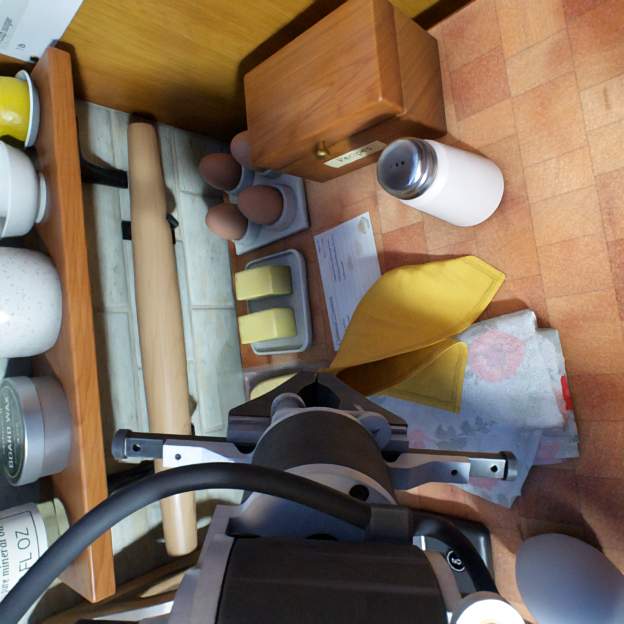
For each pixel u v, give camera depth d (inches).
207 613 3.48
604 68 12.47
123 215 21.01
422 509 16.63
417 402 14.98
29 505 14.57
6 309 13.63
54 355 15.48
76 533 4.24
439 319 15.05
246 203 19.01
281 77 15.59
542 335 13.19
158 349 18.81
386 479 6.23
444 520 5.54
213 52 18.47
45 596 16.67
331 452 6.03
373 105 13.13
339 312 19.07
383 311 15.91
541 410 12.70
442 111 15.48
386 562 4.04
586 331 12.92
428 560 4.14
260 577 3.77
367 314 15.95
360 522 4.66
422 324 15.03
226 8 16.27
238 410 8.79
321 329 19.81
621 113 12.23
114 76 19.18
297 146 15.50
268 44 18.40
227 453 7.72
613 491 12.56
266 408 9.00
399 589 3.75
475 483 14.80
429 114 14.79
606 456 12.66
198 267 23.34
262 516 5.56
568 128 13.11
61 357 15.02
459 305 15.14
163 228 19.67
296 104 15.14
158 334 18.87
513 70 14.10
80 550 4.28
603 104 12.51
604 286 12.59
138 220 19.40
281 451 6.32
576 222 13.02
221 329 23.77
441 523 5.42
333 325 19.32
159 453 8.13
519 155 14.04
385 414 9.12
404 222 16.86
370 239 17.91
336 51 13.92
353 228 18.47
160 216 19.67
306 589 3.70
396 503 5.85
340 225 18.93
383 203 17.47
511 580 14.51
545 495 13.76
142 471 19.54
